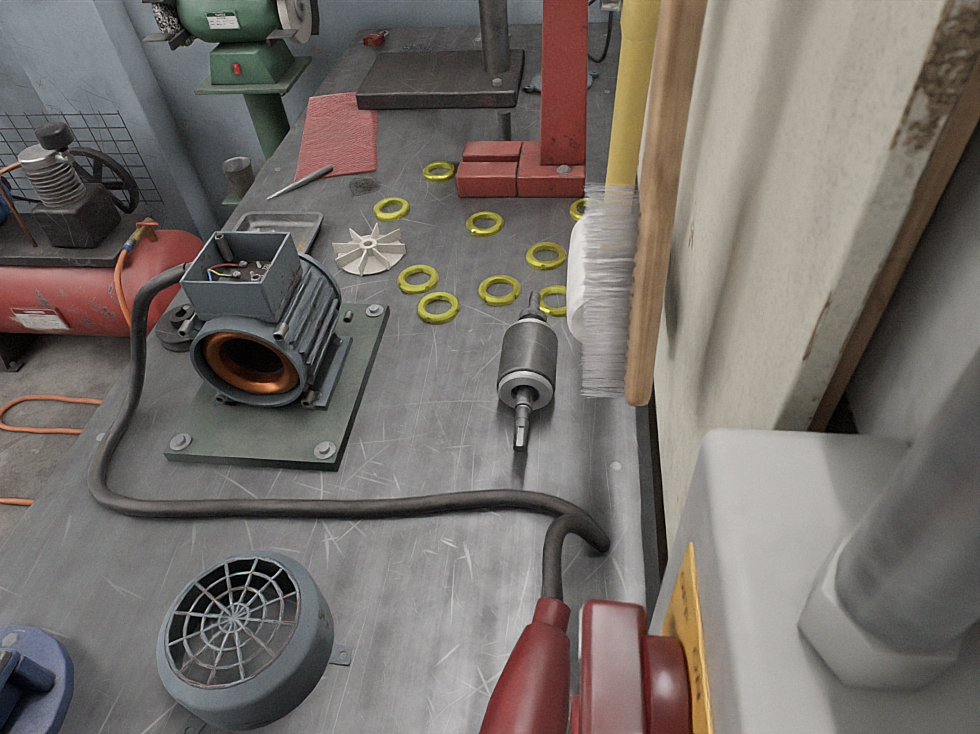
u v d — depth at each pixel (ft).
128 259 5.968
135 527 2.213
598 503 2.156
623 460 2.269
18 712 1.749
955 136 0.542
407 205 3.463
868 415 0.717
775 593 0.522
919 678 0.446
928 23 0.436
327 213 3.513
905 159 0.494
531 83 4.432
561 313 2.792
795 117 0.699
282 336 2.151
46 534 2.218
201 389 2.577
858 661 0.445
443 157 3.855
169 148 6.392
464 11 5.411
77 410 6.502
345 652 1.872
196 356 2.308
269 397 2.462
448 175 3.658
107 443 2.415
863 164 0.527
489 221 3.354
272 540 2.142
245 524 2.192
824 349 0.642
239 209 3.603
